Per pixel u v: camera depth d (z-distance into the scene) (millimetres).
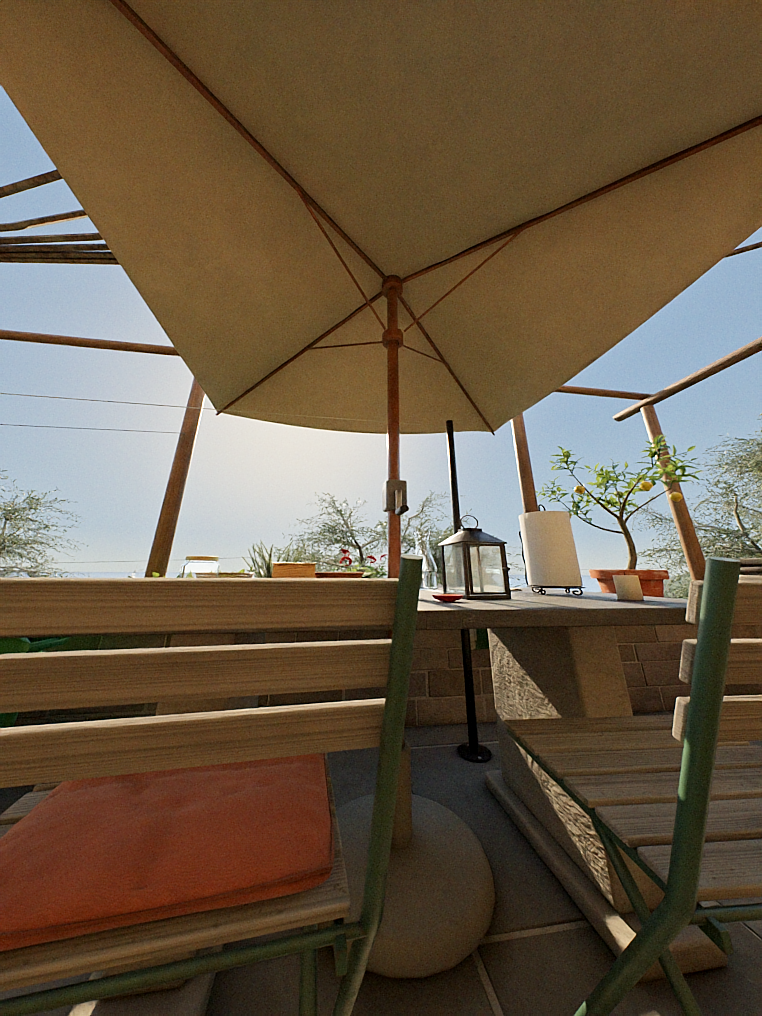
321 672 250
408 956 522
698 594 267
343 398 1730
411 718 1360
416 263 1180
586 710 679
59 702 215
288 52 602
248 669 238
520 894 653
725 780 435
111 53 624
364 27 531
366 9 507
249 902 264
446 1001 490
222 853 285
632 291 1007
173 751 232
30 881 259
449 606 589
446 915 569
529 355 1366
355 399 1738
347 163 815
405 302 1345
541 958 546
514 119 644
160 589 222
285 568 939
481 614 539
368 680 258
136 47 625
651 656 1600
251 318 1207
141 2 576
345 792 950
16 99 613
